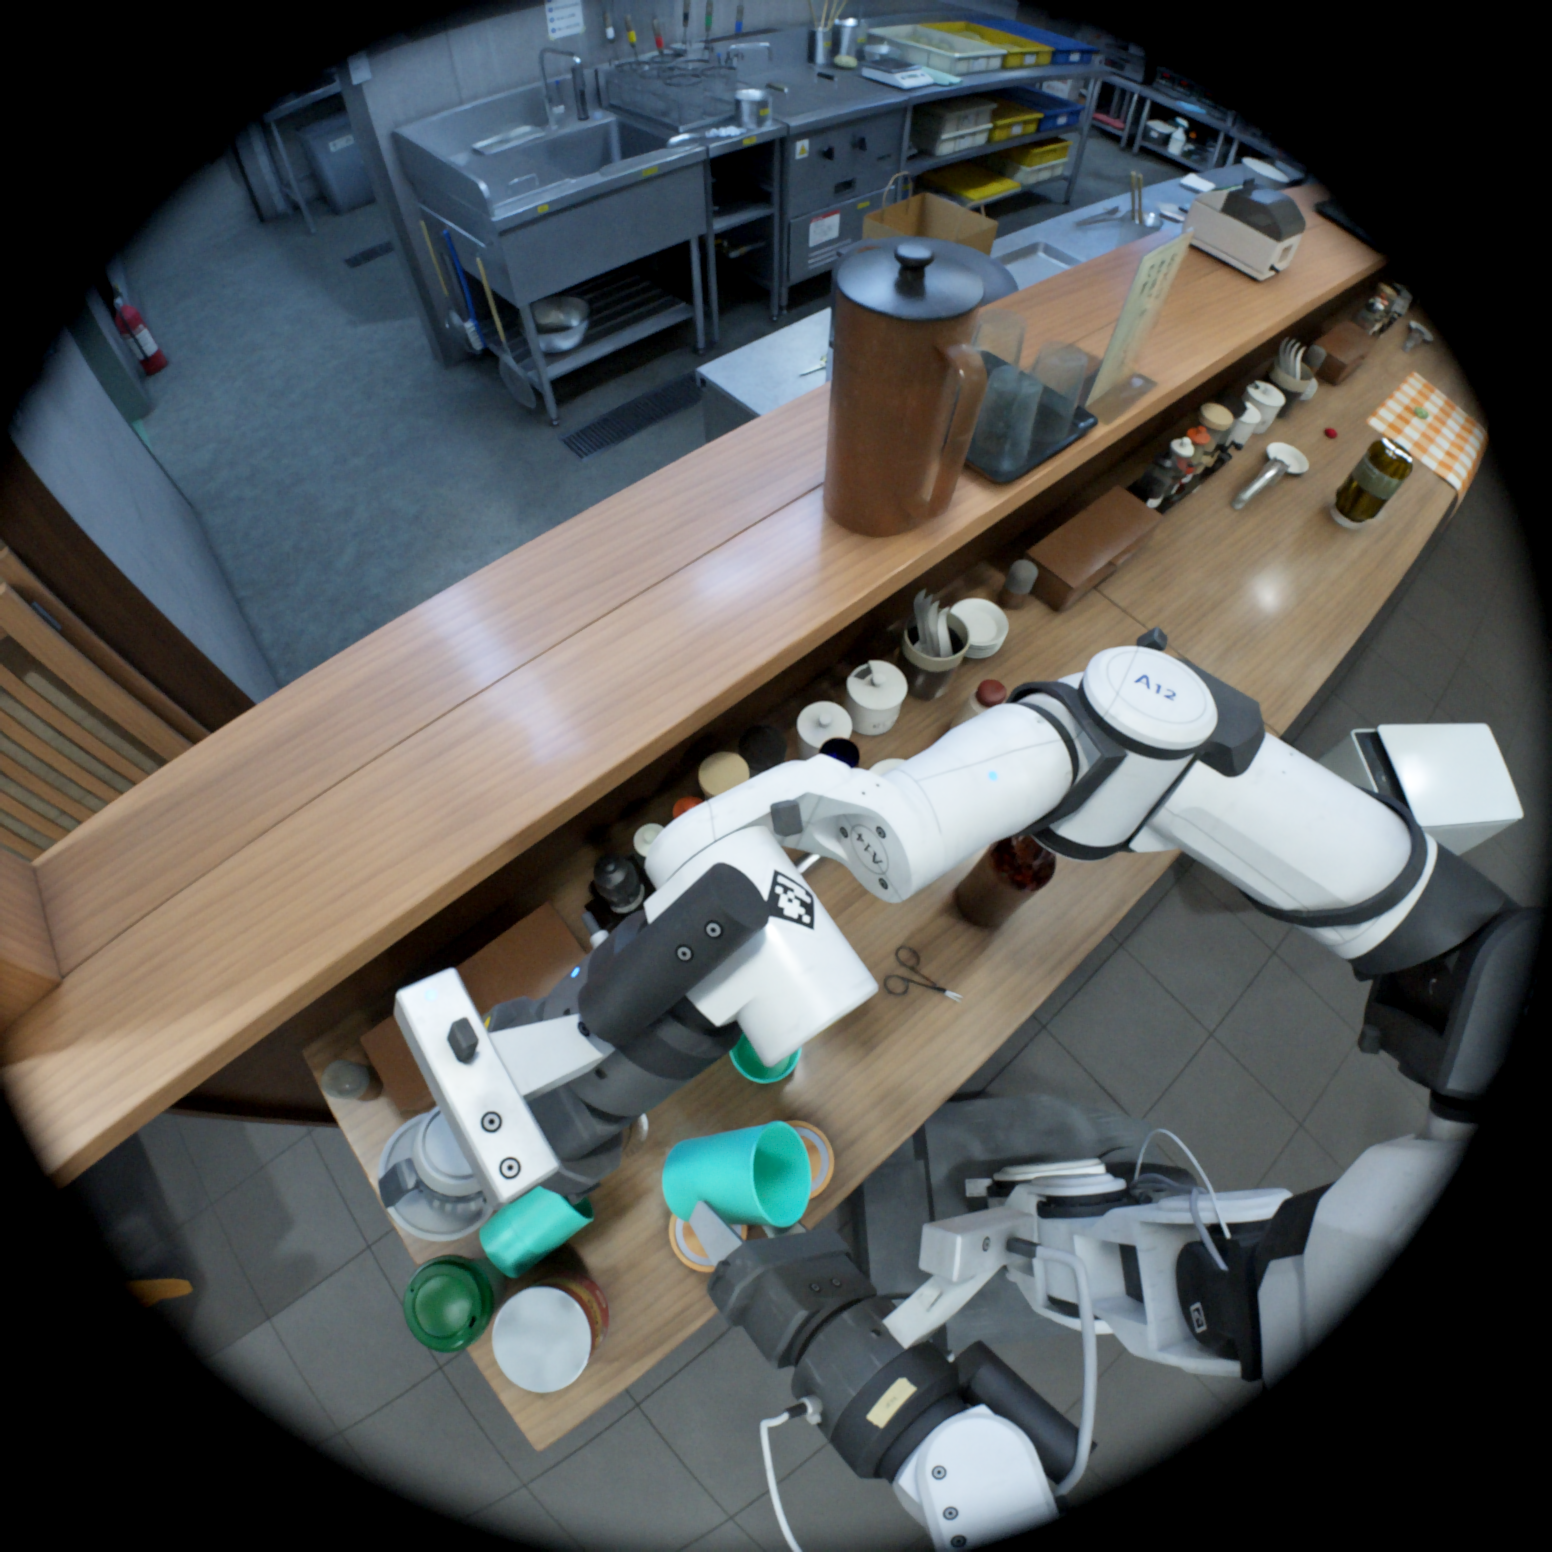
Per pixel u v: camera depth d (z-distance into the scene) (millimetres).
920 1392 361
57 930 517
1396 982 419
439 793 574
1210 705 385
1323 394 1429
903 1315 396
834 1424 368
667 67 2278
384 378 2898
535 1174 248
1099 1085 1560
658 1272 709
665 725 602
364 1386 1274
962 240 1428
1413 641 2159
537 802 569
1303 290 981
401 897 532
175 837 557
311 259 3540
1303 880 374
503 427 2694
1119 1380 1267
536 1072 283
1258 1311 493
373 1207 1454
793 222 2648
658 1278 706
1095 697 390
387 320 3140
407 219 2380
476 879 564
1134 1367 1277
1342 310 1642
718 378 1520
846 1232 1434
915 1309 392
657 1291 700
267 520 2492
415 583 2313
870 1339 394
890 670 976
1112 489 1165
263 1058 791
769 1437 1248
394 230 2392
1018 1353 1308
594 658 636
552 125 2338
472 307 2444
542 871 912
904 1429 351
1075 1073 1574
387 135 2112
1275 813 378
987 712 425
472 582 682
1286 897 387
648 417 2701
